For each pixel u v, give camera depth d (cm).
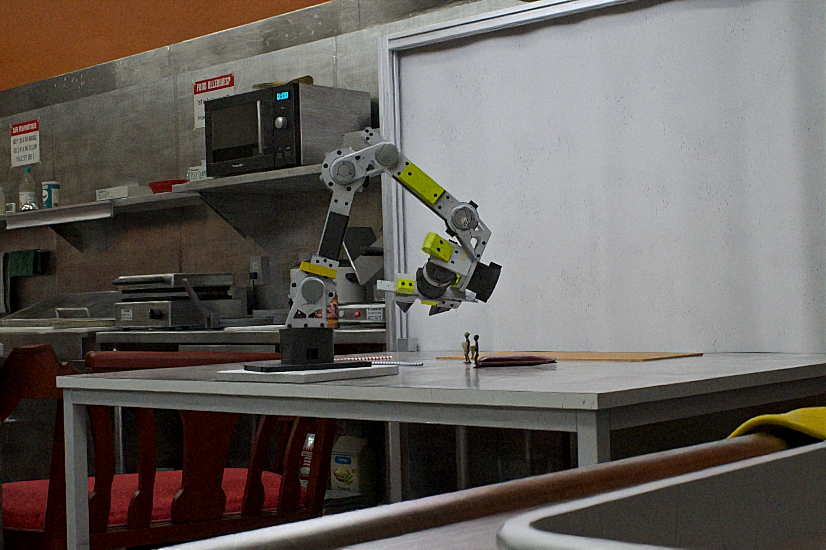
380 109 348.2
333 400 216.4
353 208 483.7
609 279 304.3
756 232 281.6
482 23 324.1
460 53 336.9
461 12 444.9
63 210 572.1
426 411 202.3
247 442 518.3
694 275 288.9
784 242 275.3
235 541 36.7
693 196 289.3
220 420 344.6
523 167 323.9
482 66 330.5
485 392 192.9
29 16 648.8
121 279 452.8
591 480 48.0
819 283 270.0
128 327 463.7
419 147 346.1
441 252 236.2
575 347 312.7
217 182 470.4
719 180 285.9
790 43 273.3
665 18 294.1
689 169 289.9
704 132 288.0
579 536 28.8
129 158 587.3
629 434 398.1
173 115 563.2
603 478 48.6
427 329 344.3
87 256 612.6
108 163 599.4
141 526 331.8
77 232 613.3
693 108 289.6
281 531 38.0
